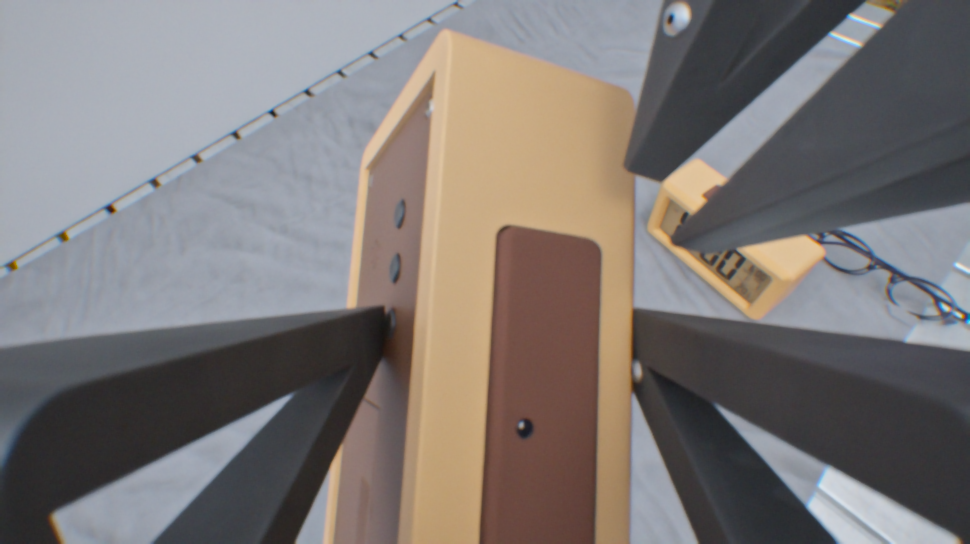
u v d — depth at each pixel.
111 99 0.538
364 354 0.100
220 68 0.599
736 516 0.067
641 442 0.417
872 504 0.383
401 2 0.724
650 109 0.078
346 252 0.540
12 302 0.530
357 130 0.644
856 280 0.487
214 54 0.585
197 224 0.574
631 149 0.084
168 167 0.625
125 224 0.580
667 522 0.384
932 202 0.062
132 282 0.535
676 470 0.080
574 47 0.713
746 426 0.415
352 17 0.682
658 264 0.510
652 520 0.385
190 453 0.433
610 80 0.669
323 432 0.083
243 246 0.553
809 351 0.053
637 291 0.494
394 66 0.713
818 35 0.077
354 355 0.095
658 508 0.390
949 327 0.456
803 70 0.658
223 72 0.604
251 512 0.070
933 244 0.504
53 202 0.556
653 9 0.752
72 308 0.522
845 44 0.683
